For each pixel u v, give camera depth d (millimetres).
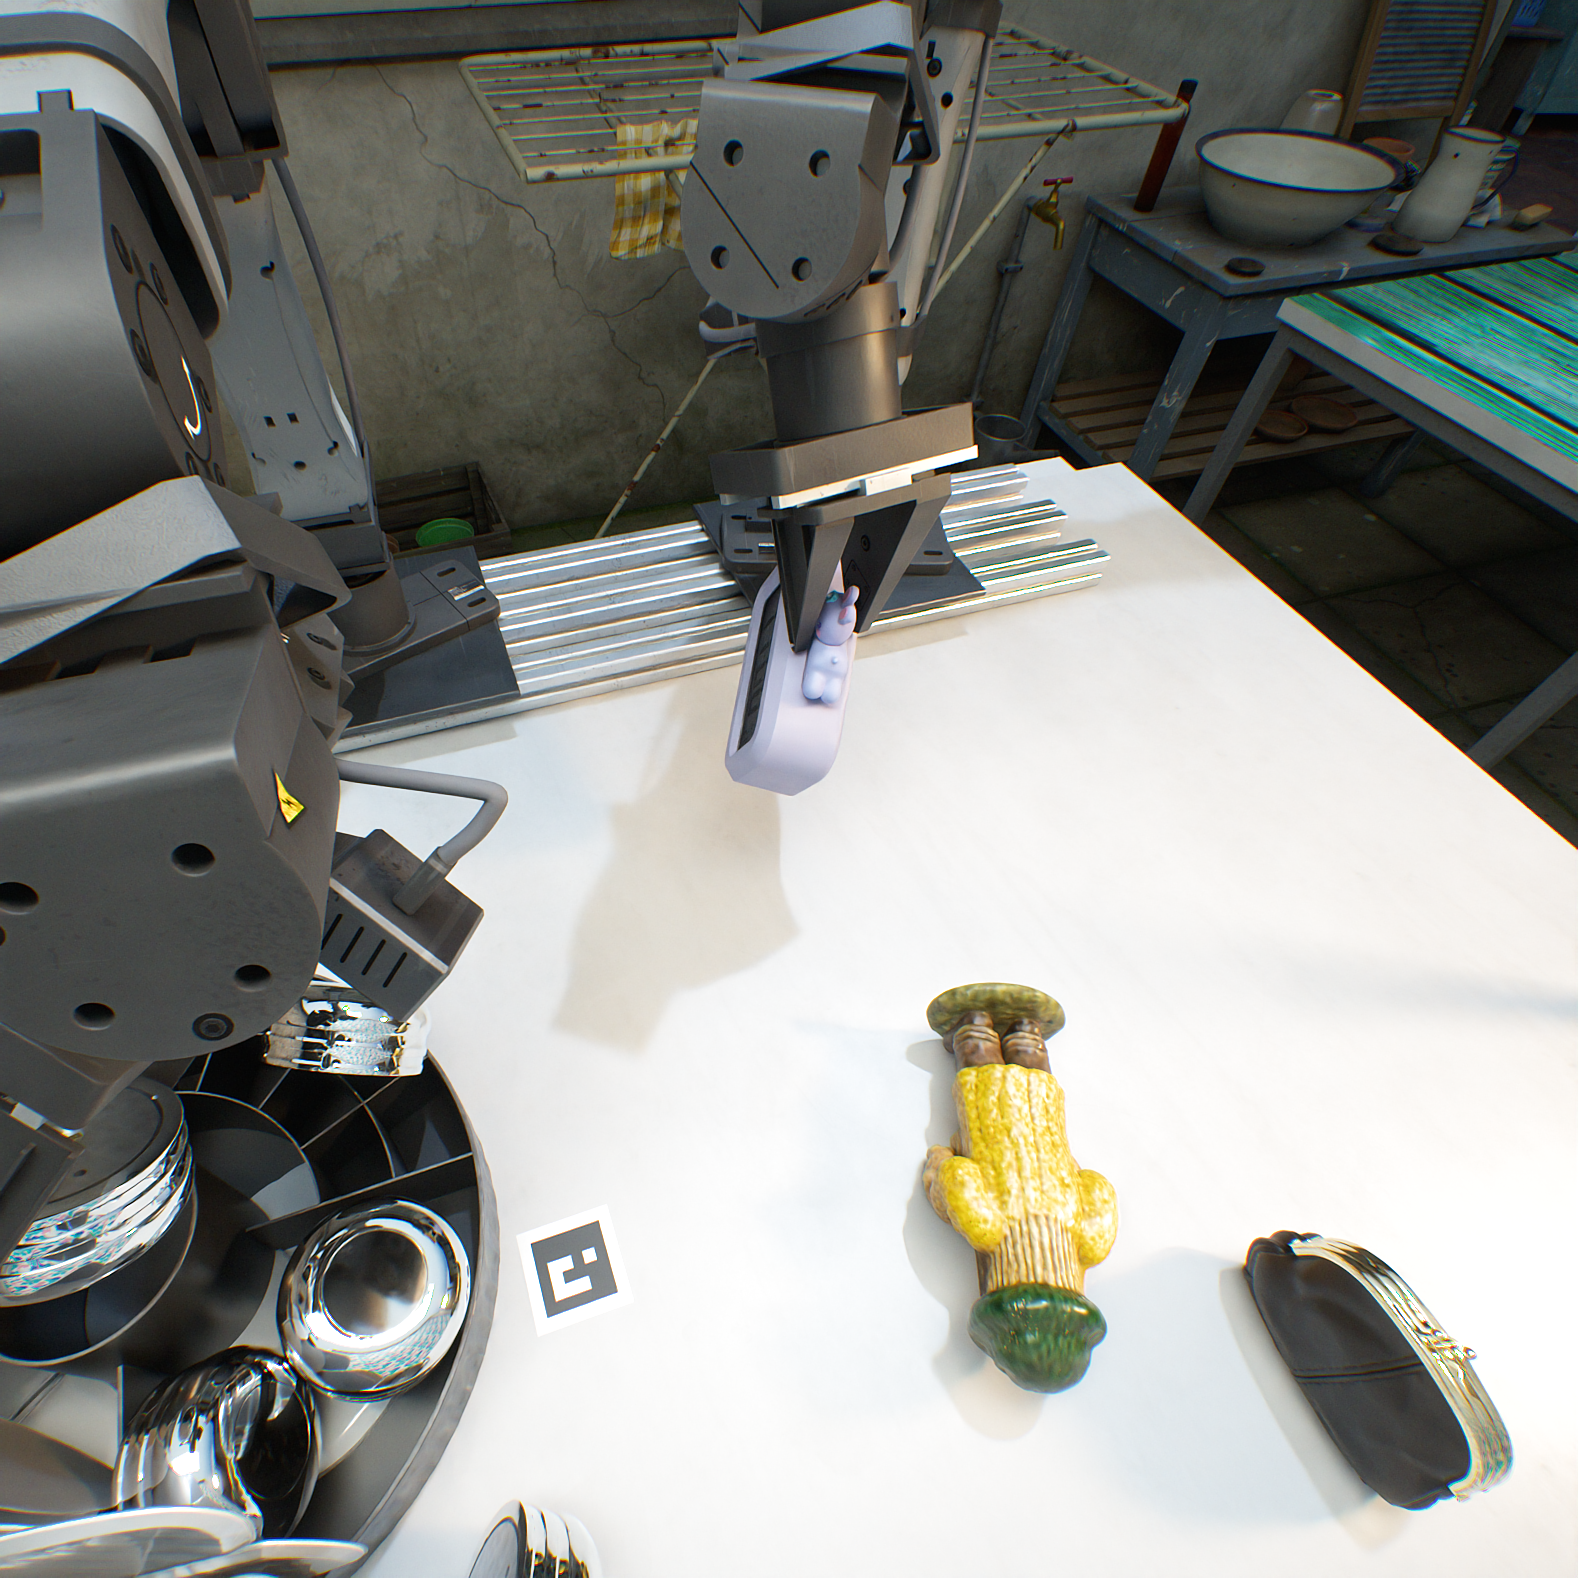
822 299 300
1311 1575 367
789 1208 454
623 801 617
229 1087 458
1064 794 623
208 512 170
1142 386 2340
